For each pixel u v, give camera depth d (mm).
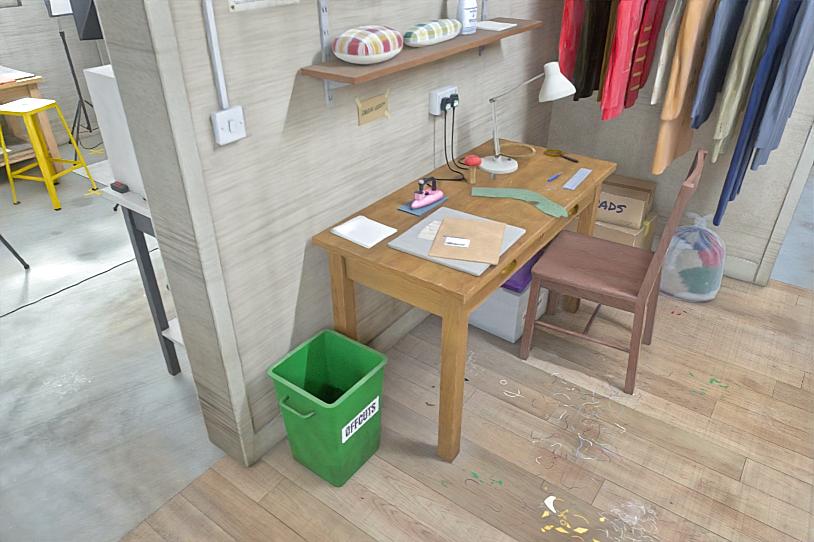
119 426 2231
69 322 2809
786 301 2920
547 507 1913
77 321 2816
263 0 1520
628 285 2225
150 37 1308
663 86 2461
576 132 3297
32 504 1936
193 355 1918
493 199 2179
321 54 1746
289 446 2142
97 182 4301
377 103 2028
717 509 1903
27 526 1866
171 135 1429
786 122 2468
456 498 1945
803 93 2591
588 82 2686
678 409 2289
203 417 2106
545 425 2222
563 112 3293
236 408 1909
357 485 1993
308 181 1872
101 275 3178
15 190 4184
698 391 2374
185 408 2311
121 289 3057
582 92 2703
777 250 2918
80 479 2022
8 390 2406
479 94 2595
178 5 1338
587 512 1896
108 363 2548
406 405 2317
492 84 2664
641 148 3118
